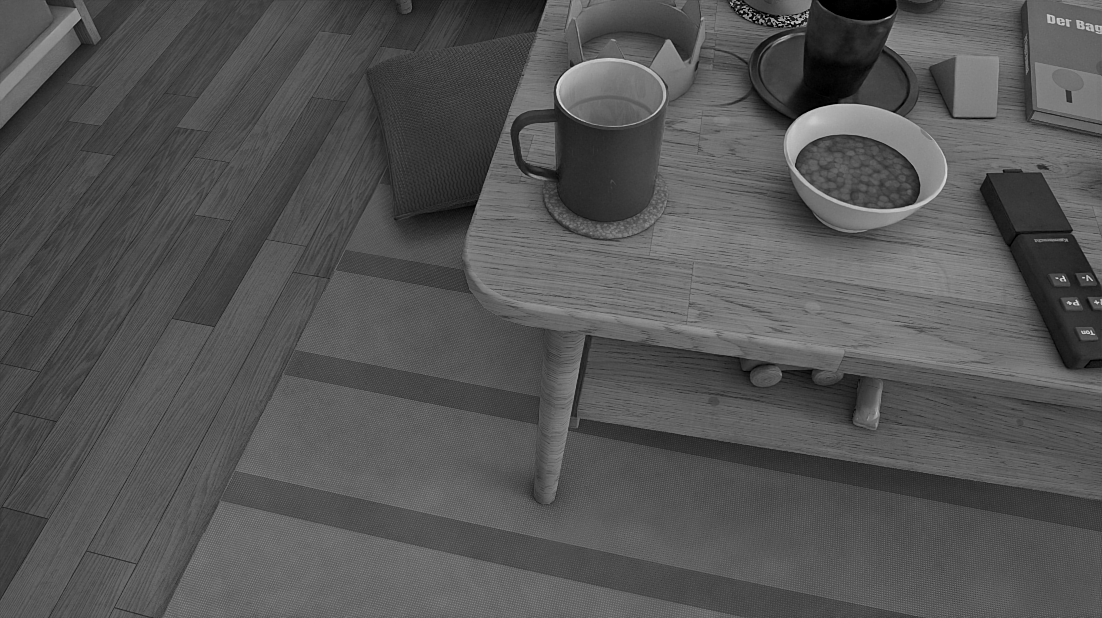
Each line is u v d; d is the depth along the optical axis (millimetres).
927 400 843
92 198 1272
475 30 1532
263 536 926
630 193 616
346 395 1040
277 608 876
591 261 622
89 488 971
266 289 1156
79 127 1378
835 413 835
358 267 1169
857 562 900
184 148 1341
